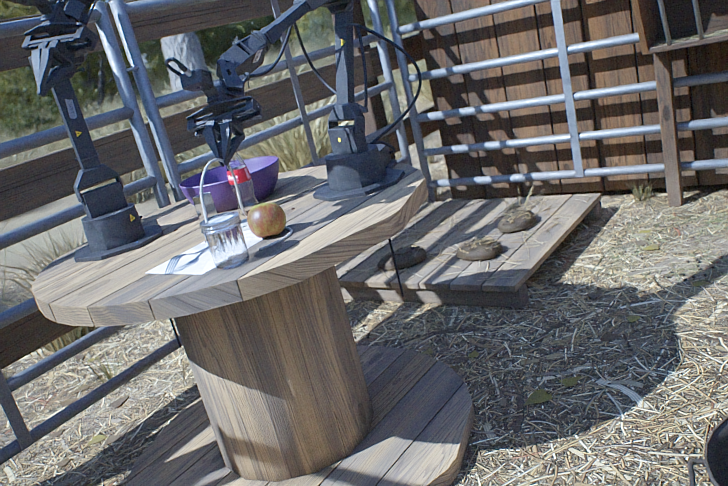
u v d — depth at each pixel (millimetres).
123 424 2154
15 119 13297
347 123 5022
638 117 2864
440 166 4399
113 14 2109
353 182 1561
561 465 1493
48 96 13268
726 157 2738
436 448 1588
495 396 1803
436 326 2270
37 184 2029
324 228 1358
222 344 1510
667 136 2672
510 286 2211
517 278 2250
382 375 1967
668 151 2692
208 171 1879
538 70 3020
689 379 1671
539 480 1466
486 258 2449
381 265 2610
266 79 9696
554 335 2028
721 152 2741
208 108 1323
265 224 1352
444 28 3188
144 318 1217
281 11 2838
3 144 1830
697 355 1758
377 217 1341
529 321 2147
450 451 1565
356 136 1548
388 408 1797
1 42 1945
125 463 1933
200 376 1605
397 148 3511
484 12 2948
